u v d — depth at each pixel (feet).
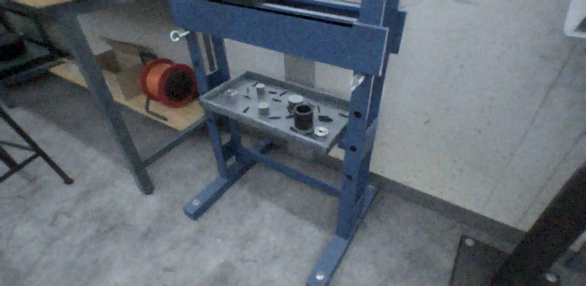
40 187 4.691
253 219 4.196
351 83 2.227
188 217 4.230
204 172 4.923
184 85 5.206
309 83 4.230
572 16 1.886
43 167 5.041
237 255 3.774
